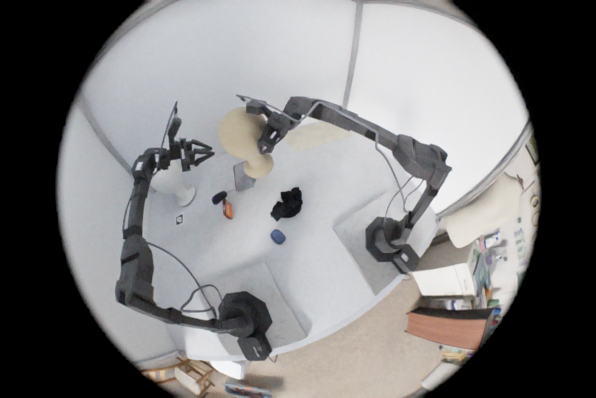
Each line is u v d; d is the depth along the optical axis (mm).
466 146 274
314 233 533
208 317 300
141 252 99
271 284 409
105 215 171
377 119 737
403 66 371
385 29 277
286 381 383
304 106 266
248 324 264
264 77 550
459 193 372
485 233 383
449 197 439
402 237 338
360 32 405
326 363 551
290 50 468
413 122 514
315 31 397
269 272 433
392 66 425
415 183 654
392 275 400
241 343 230
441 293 545
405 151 189
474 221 358
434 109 363
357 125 232
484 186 209
